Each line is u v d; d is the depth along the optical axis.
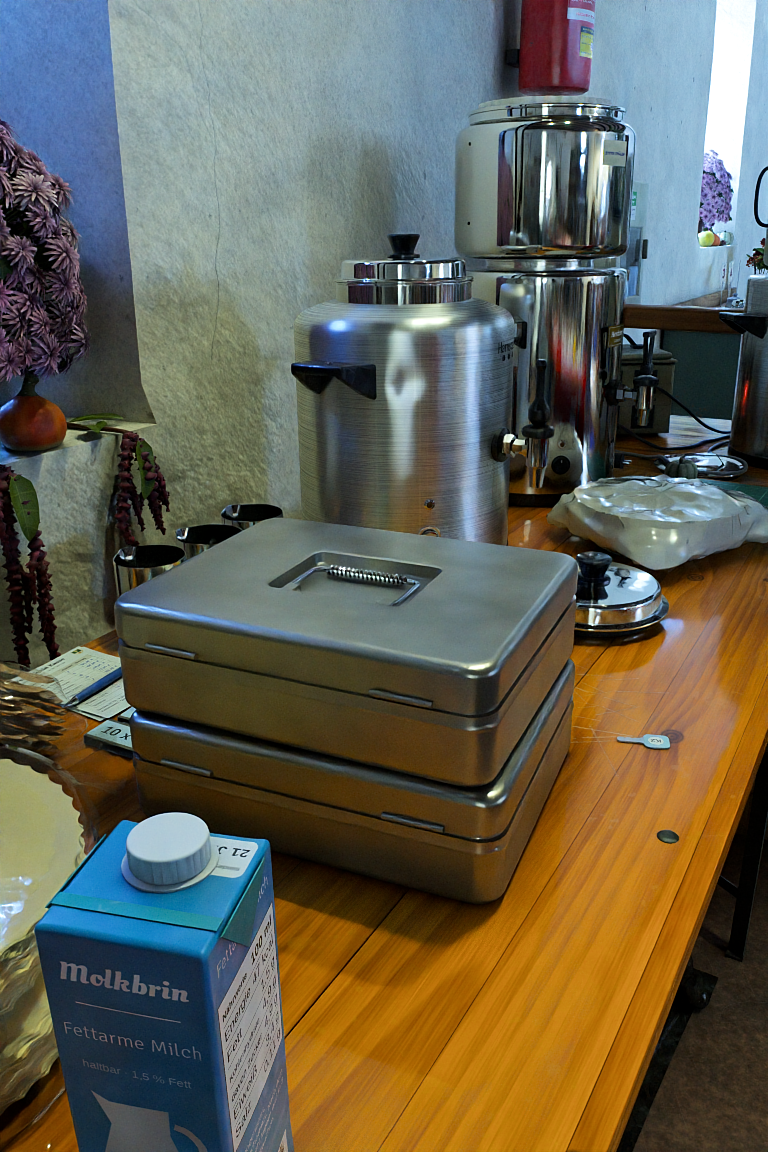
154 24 1.157
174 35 1.183
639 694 0.914
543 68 1.934
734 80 4.358
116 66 1.135
